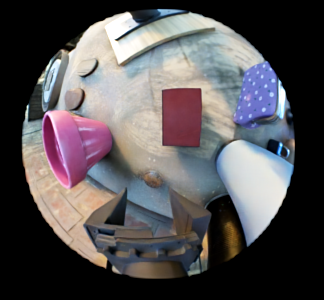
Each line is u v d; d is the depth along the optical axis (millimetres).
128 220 207
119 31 112
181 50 123
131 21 97
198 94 98
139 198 235
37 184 135
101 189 276
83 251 76
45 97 303
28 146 208
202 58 119
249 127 100
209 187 175
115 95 179
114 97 181
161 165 191
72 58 187
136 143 194
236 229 81
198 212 73
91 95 196
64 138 86
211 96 135
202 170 171
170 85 148
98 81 182
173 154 178
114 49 138
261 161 57
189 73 134
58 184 202
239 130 135
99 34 140
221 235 90
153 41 118
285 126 90
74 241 86
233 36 75
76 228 122
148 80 155
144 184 216
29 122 377
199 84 135
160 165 192
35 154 218
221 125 142
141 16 77
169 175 192
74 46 845
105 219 60
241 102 109
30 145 225
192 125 109
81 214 166
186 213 76
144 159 198
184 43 117
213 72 122
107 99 187
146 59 144
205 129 152
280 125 97
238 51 89
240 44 79
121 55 139
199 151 163
